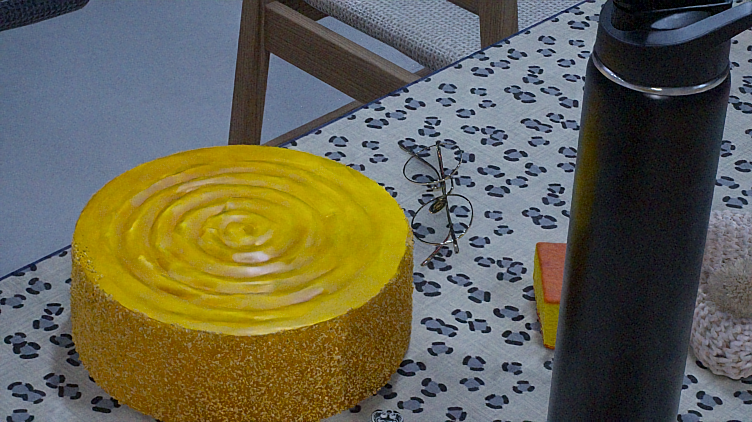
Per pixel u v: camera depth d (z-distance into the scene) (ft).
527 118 4.535
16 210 8.537
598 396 3.403
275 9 7.366
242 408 3.515
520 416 3.626
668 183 3.137
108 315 3.530
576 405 3.444
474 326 3.854
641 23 3.046
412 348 3.787
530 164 4.366
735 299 3.667
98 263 3.599
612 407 3.406
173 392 3.517
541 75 4.707
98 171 8.826
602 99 3.105
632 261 3.226
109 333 3.552
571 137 4.471
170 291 3.534
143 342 3.488
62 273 3.951
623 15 3.044
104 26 9.973
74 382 3.660
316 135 4.436
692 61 3.024
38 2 6.203
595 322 3.324
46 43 9.801
